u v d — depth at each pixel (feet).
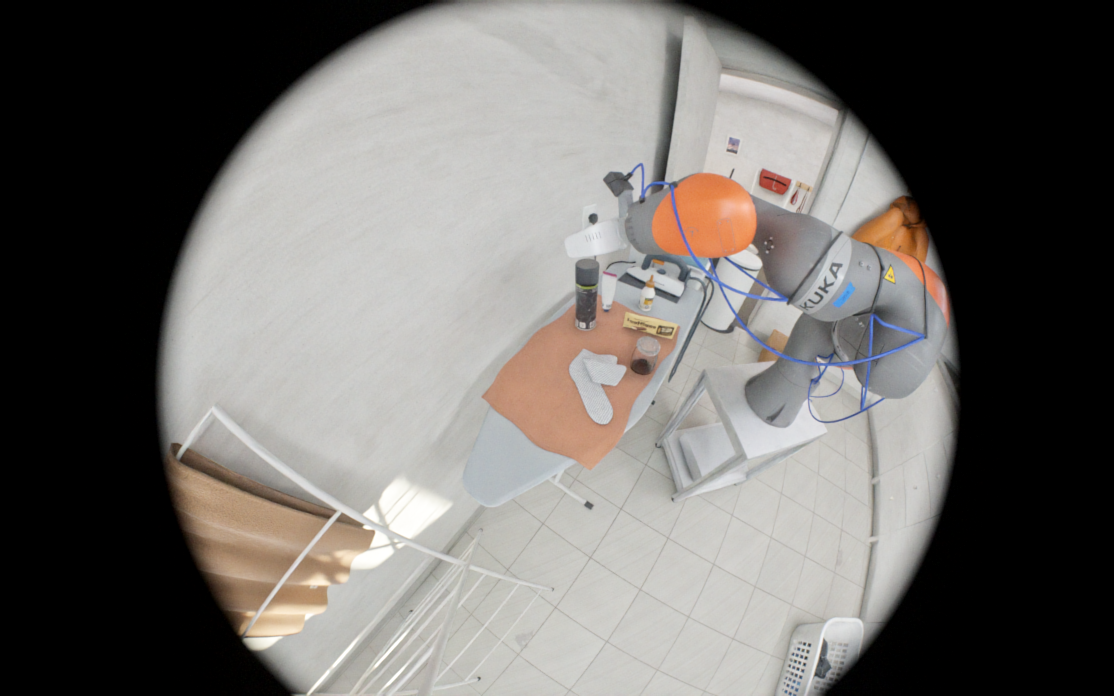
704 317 6.806
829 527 3.347
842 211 2.995
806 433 2.326
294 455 1.149
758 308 6.123
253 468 0.904
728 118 7.028
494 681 2.500
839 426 4.660
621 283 3.003
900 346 0.568
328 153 0.650
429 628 2.943
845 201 2.792
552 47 1.009
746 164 8.158
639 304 2.652
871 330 0.673
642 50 1.520
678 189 0.927
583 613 3.165
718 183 0.789
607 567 3.578
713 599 3.073
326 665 1.800
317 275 0.927
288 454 1.109
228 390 0.698
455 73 0.799
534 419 1.915
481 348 2.331
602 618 3.101
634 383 2.078
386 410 1.707
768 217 0.902
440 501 2.911
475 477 1.659
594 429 1.849
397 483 2.119
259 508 0.725
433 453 2.413
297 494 1.225
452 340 1.980
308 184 0.663
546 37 0.917
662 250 1.192
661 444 4.684
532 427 1.873
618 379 2.058
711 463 3.708
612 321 2.547
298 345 0.985
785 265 0.831
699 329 6.807
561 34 0.951
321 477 1.377
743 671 2.213
